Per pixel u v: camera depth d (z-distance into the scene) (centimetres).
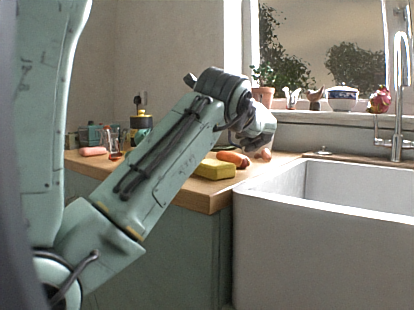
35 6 16.0
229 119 36.1
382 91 74.8
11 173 6.3
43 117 18.7
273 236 40.3
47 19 17.1
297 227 37.5
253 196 41.6
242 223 43.7
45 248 20.1
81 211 24.0
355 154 79.3
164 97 135.0
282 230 39.1
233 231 45.9
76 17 18.6
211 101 31.9
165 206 31.0
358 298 32.3
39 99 18.2
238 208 43.9
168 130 29.7
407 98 81.8
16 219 6.1
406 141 63.8
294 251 38.3
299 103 108.3
